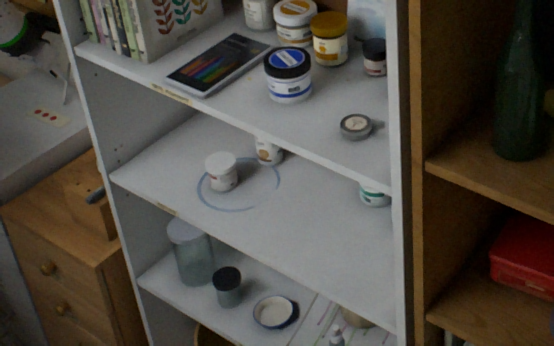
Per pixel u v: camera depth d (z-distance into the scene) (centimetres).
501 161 123.7
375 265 161.7
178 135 195.8
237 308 194.9
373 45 155.2
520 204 117.0
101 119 178.8
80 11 166.0
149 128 191.4
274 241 167.4
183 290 199.6
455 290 145.8
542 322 139.9
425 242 133.7
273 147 183.8
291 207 175.3
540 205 115.9
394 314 152.0
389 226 170.3
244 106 149.6
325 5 169.3
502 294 145.0
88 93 173.8
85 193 202.1
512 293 145.1
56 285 217.4
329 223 171.3
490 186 119.3
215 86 152.6
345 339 187.3
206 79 154.5
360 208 174.8
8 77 270.1
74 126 232.6
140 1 154.9
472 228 148.9
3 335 259.6
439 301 143.9
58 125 233.0
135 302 213.5
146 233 201.0
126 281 208.4
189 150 191.2
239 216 173.3
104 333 214.2
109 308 206.5
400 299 143.6
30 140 227.8
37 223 210.2
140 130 189.2
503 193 118.0
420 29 111.5
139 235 199.2
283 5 164.6
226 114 147.8
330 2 168.1
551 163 123.2
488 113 133.4
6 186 216.6
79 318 219.3
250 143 193.0
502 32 134.2
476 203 146.9
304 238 167.9
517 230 148.3
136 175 184.4
